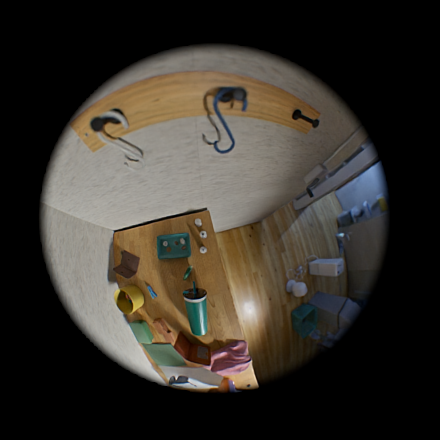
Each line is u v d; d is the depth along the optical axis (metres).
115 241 0.398
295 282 1.077
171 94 0.069
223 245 1.263
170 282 0.368
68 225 0.150
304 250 1.284
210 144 0.186
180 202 0.389
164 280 0.368
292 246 1.300
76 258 0.159
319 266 0.975
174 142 0.158
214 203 0.483
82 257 0.188
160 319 0.285
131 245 0.403
